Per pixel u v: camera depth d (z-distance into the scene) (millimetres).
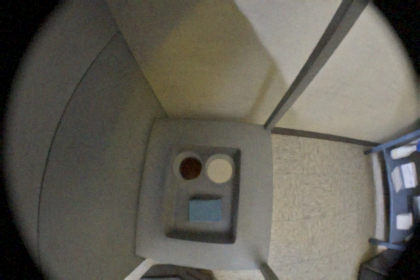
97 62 215
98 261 216
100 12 163
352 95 391
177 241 369
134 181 439
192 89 523
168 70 423
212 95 554
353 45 213
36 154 113
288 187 755
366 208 673
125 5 188
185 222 435
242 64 384
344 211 684
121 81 317
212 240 387
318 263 584
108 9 178
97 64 217
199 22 258
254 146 525
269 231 425
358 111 470
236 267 384
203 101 600
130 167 414
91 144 244
